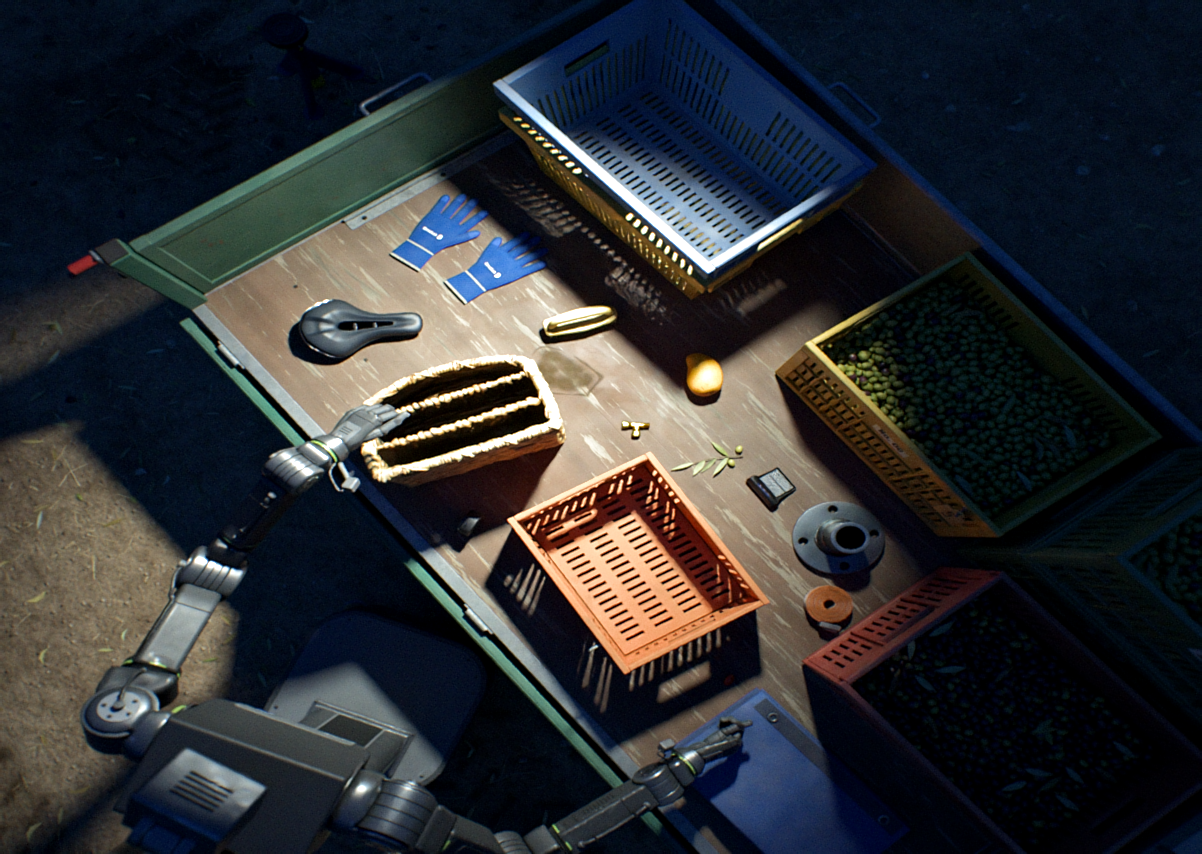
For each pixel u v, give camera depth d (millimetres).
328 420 1908
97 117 2674
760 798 1736
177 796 1067
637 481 1894
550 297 1958
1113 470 1765
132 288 2592
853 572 1850
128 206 2632
